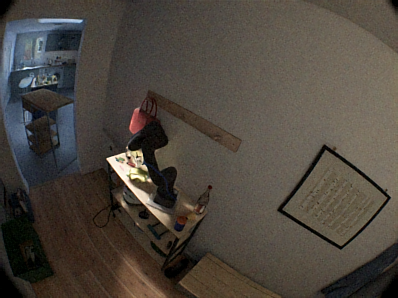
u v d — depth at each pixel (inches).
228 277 38.42
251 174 33.35
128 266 44.59
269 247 33.93
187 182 45.28
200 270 39.05
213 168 38.87
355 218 19.83
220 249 44.42
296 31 20.95
